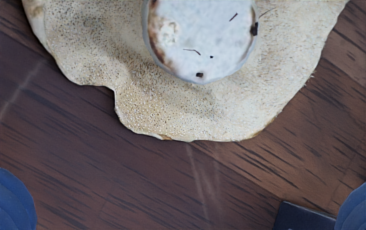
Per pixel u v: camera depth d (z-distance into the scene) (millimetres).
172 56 236
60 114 290
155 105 289
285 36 291
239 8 236
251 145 319
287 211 323
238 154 318
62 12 275
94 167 297
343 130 333
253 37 237
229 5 235
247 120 289
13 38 279
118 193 302
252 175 321
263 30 280
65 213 296
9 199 147
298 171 329
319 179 333
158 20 234
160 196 309
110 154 299
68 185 295
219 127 288
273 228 327
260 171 322
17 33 279
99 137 296
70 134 292
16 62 281
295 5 294
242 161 319
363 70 332
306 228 313
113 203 302
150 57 268
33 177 290
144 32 238
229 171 318
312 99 326
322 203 335
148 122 290
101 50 282
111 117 297
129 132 300
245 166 320
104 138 297
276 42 288
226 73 238
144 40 240
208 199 316
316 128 329
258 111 291
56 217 295
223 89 280
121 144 300
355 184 340
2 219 142
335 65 327
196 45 237
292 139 325
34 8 269
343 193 338
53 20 274
